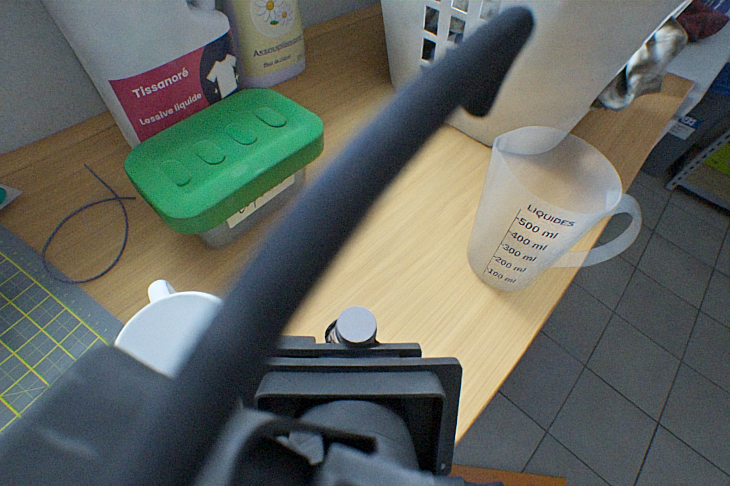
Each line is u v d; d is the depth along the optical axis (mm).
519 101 372
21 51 370
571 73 322
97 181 388
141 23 300
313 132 320
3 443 50
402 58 447
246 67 467
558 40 297
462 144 453
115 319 294
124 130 382
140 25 301
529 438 1072
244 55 452
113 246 340
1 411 247
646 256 1512
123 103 342
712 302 1391
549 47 306
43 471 51
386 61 565
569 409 1126
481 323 316
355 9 689
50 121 426
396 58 458
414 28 397
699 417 1124
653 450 1059
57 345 277
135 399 59
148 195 271
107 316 295
